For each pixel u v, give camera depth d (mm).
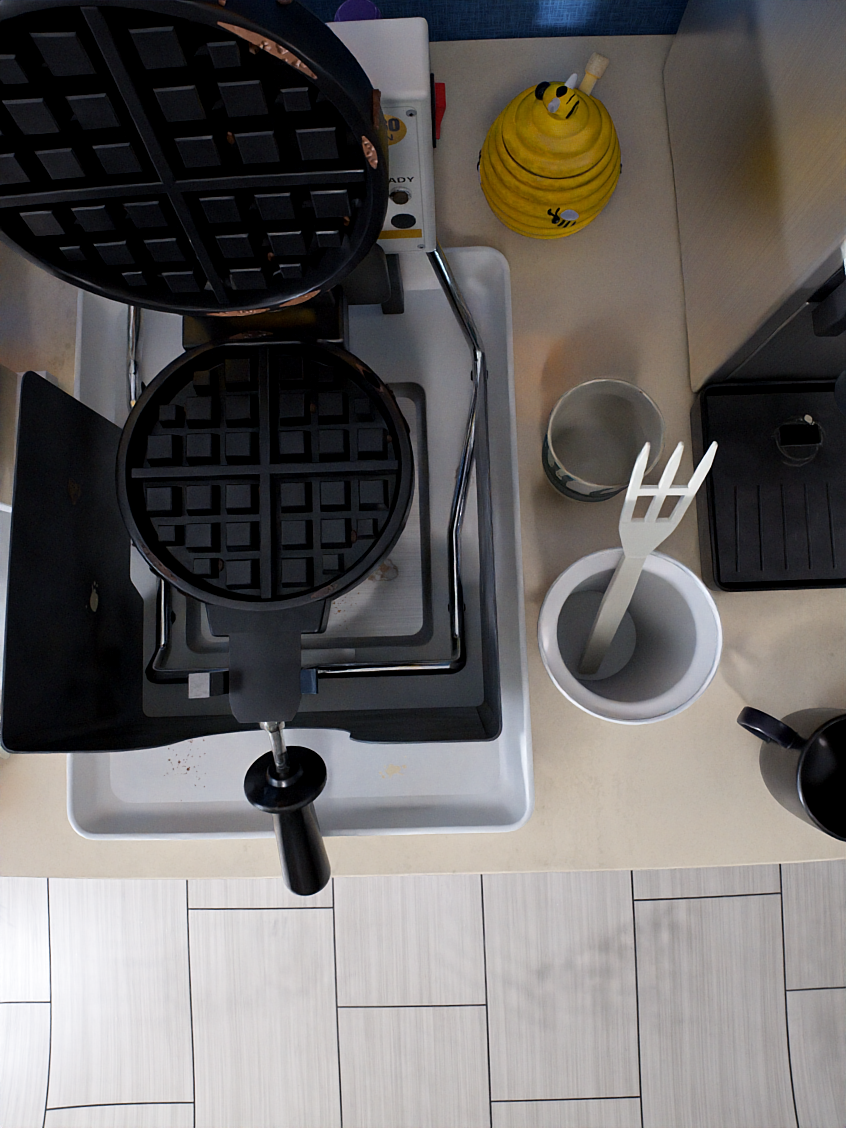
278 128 296
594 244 645
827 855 582
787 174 427
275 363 483
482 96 664
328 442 464
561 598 478
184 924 1498
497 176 584
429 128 400
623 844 587
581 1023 1458
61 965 1493
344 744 589
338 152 302
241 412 468
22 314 650
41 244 349
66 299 651
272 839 594
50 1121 1459
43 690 450
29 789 602
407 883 1498
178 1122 1452
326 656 585
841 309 420
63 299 651
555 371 633
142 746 414
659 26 662
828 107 376
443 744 587
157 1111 1455
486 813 571
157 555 456
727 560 579
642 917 1480
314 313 470
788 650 601
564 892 1489
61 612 476
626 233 645
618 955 1472
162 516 472
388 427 476
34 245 346
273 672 445
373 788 585
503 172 576
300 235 347
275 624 448
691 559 612
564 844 588
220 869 592
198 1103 1455
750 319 494
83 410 515
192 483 475
